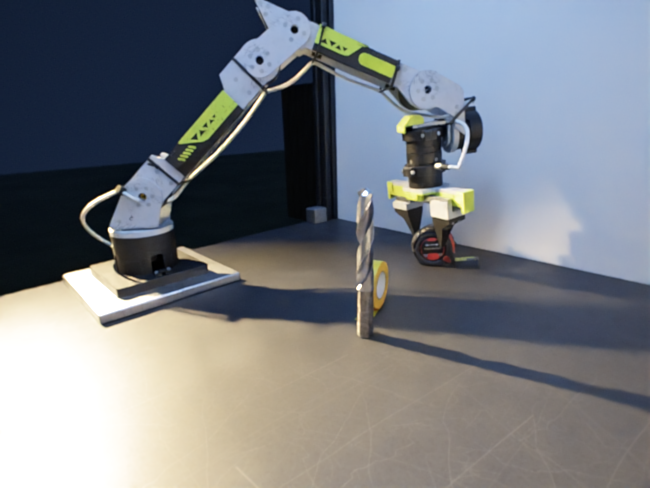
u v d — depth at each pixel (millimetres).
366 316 469
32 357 458
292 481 291
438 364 424
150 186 592
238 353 454
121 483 293
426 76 586
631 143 579
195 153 587
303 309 556
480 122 620
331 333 491
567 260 677
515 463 301
